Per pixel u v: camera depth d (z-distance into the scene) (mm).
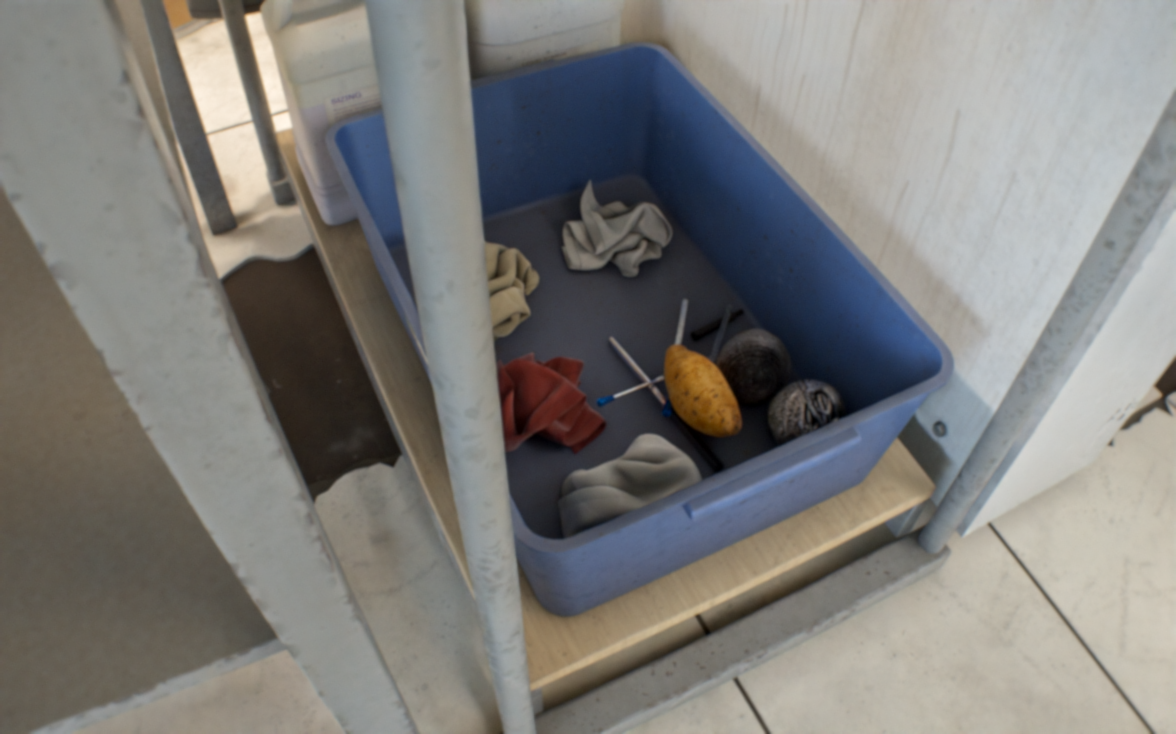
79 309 221
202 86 1403
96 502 465
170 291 231
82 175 196
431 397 883
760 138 992
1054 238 659
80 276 214
